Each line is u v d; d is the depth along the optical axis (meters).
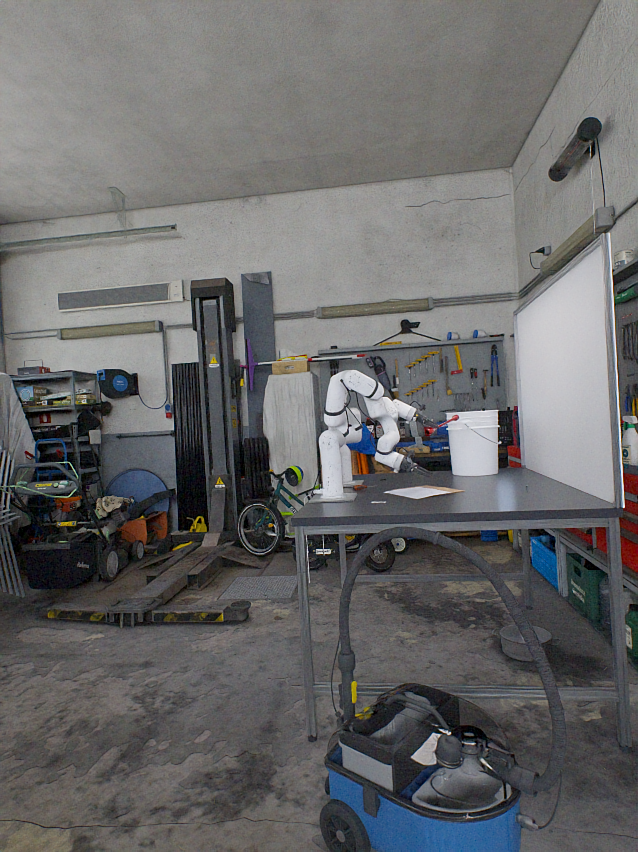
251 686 2.577
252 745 2.106
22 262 6.521
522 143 5.303
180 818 1.740
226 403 5.558
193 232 6.253
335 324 6.065
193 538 5.265
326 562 4.582
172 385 6.256
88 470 6.119
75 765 2.048
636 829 1.584
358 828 1.473
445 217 5.897
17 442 5.858
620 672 1.929
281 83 4.138
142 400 6.365
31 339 6.522
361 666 2.719
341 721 1.753
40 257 6.491
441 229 5.905
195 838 1.651
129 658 2.977
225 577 4.441
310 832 1.648
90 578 4.476
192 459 6.184
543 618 3.190
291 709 2.353
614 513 1.912
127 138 4.786
